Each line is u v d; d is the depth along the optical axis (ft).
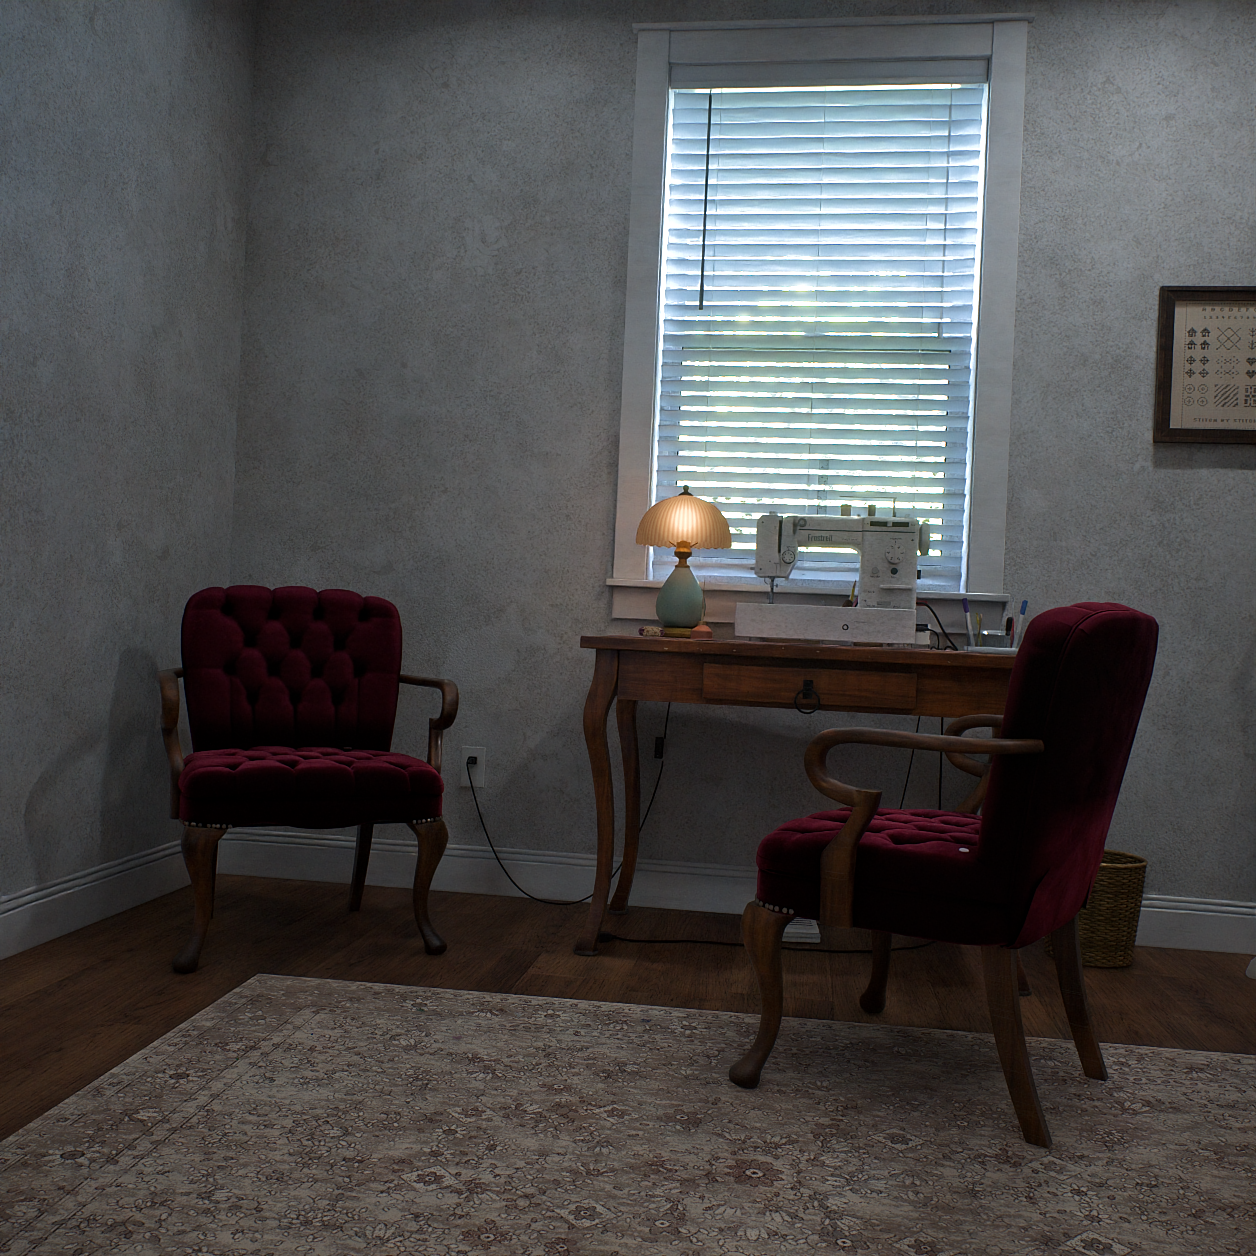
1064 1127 6.404
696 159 11.400
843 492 11.135
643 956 9.482
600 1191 5.432
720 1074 6.950
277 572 11.802
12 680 8.672
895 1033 7.824
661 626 11.257
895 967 9.496
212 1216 5.047
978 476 10.801
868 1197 5.492
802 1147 6.001
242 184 11.772
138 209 10.001
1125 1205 5.530
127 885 10.205
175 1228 4.935
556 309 11.433
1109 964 9.748
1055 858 6.232
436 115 11.623
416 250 11.637
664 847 11.229
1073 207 10.770
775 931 6.721
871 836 6.695
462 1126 6.067
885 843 6.552
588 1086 6.675
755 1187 5.541
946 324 11.025
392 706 10.418
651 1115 6.314
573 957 9.360
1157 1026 8.290
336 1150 5.727
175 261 10.612
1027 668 5.984
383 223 11.687
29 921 8.912
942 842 6.577
